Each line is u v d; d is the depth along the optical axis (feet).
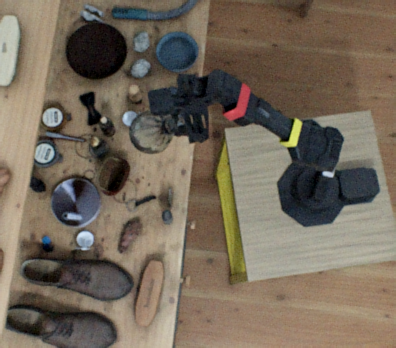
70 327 4.411
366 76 7.790
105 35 5.118
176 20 5.242
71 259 4.549
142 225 4.799
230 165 5.292
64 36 5.172
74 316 4.486
